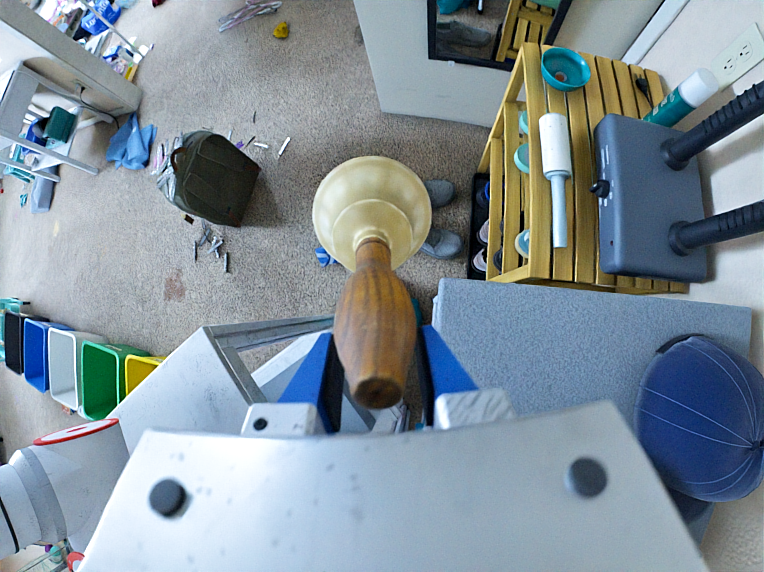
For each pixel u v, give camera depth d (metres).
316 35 1.306
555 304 0.315
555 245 0.465
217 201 1.045
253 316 1.246
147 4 1.554
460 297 0.328
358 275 0.101
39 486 0.173
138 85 1.460
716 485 0.184
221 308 1.268
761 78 0.239
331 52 1.287
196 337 0.412
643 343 0.298
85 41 1.617
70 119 1.200
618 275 0.462
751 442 0.174
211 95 1.360
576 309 0.311
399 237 0.160
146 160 1.372
